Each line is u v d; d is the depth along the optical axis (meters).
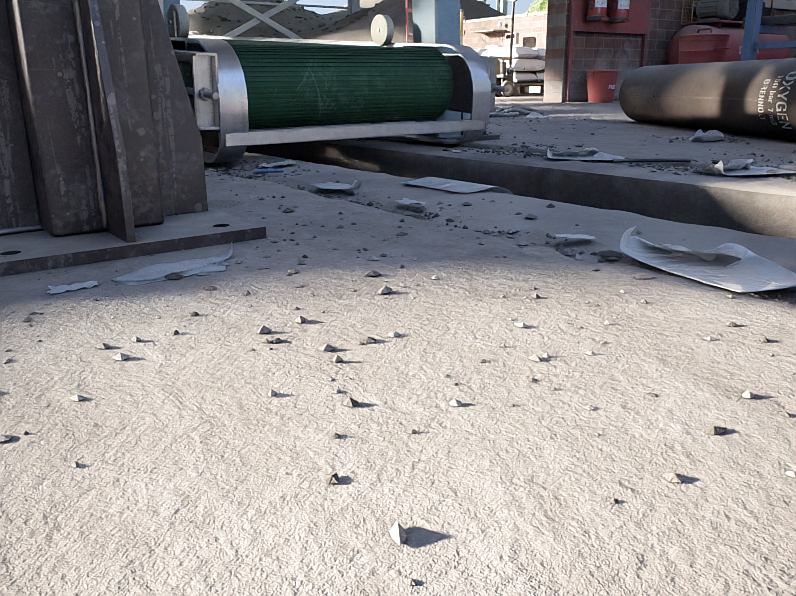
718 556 0.278
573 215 0.993
